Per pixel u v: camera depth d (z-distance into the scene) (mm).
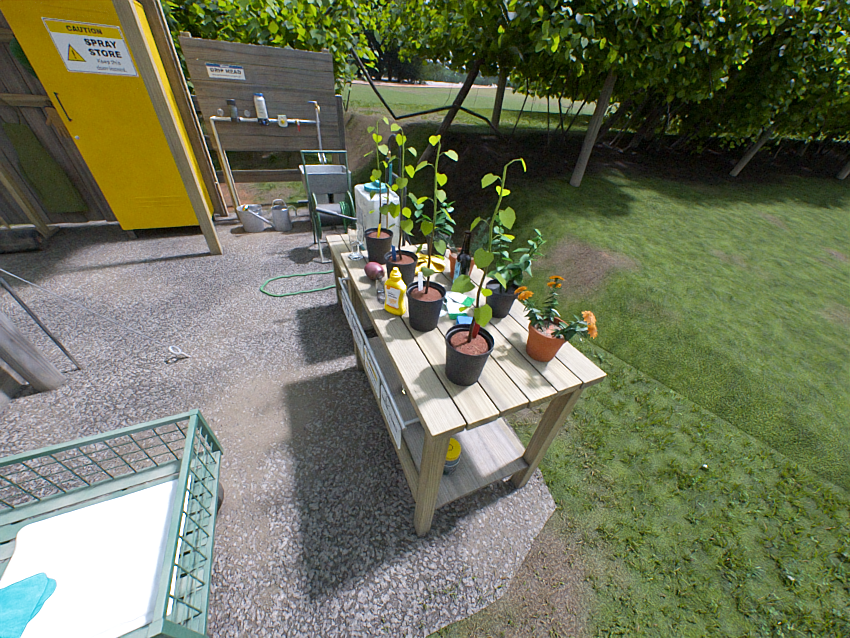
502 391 788
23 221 2934
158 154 2681
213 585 993
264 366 1765
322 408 1561
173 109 2727
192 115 3002
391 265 1063
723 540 1188
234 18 3916
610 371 1919
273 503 1196
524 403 765
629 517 1241
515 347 934
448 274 1283
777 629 998
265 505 1188
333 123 3349
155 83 2063
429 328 958
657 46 2312
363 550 1093
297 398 1600
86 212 3071
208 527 843
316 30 3964
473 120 5565
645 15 2186
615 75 2671
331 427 1477
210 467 971
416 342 930
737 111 3684
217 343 1892
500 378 824
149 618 693
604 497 1298
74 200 2913
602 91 2767
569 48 2121
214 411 1507
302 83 3052
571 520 1218
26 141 2598
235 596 975
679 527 1223
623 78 4894
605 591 1047
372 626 940
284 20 4155
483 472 1146
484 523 1186
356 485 1269
